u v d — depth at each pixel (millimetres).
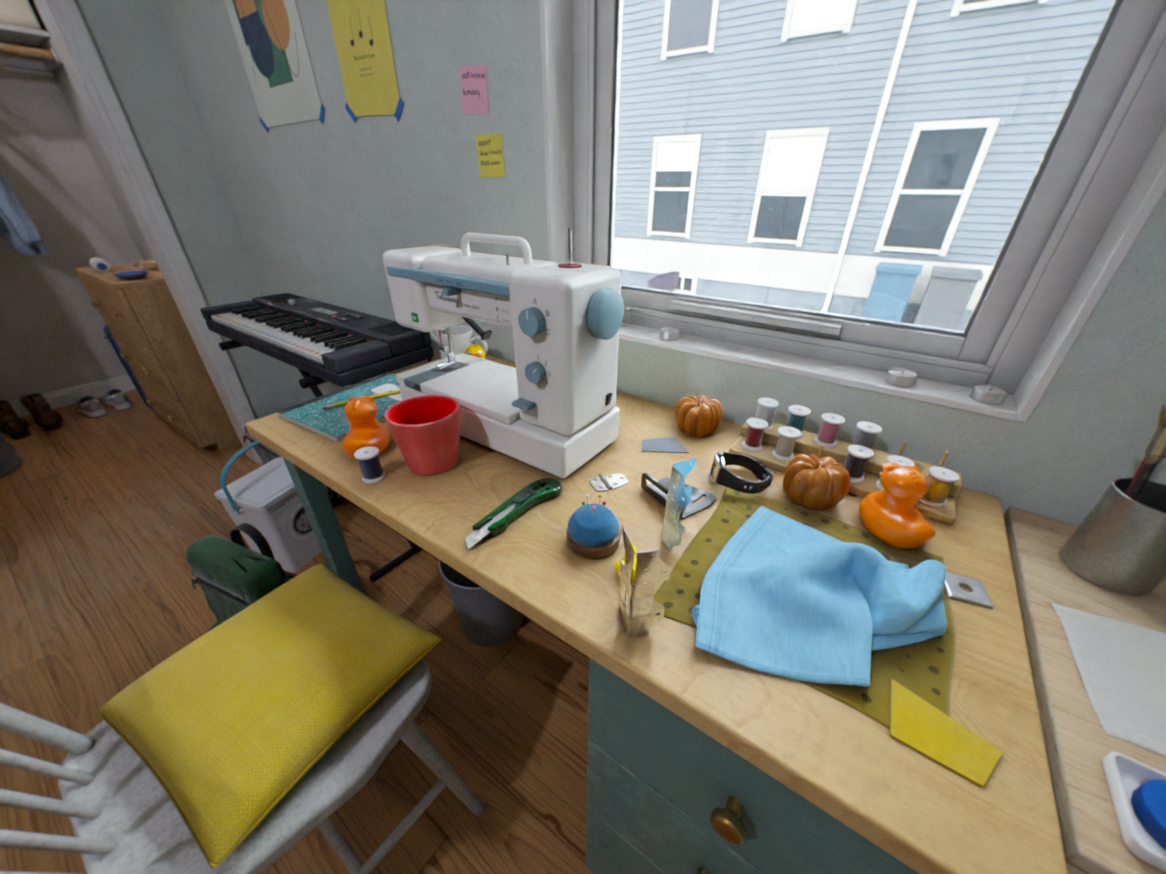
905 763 341
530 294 558
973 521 592
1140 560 477
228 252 1740
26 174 2237
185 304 1683
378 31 950
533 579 498
